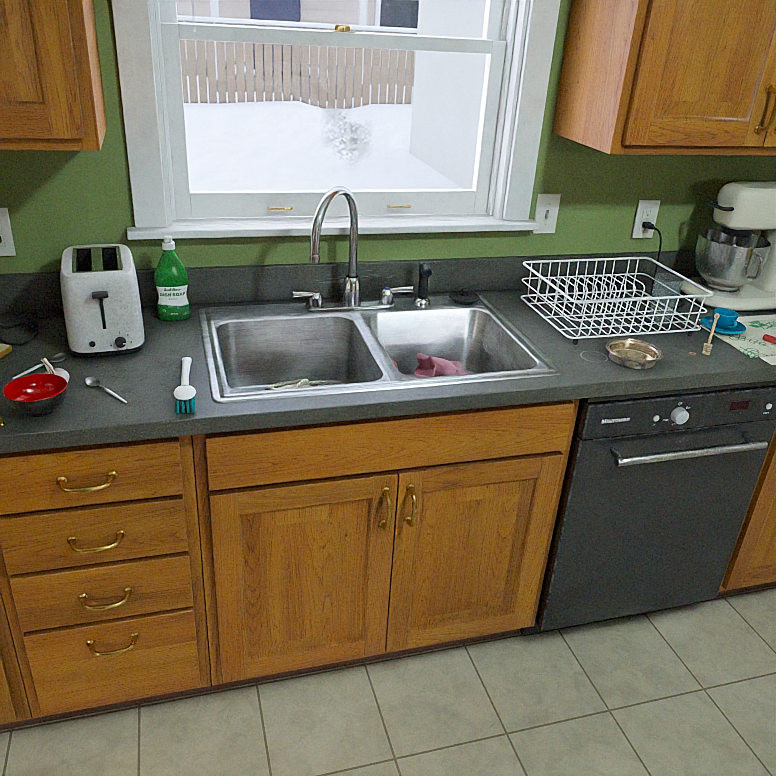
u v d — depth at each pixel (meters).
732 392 1.884
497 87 2.047
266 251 2.015
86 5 1.458
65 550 1.567
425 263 2.046
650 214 2.284
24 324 1.797
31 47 1.378
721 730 1.986
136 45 1.690
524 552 1.963
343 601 1.862
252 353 1.972
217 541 1.666
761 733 1.985
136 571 1.643
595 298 2.041
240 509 1.643
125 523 1.577
